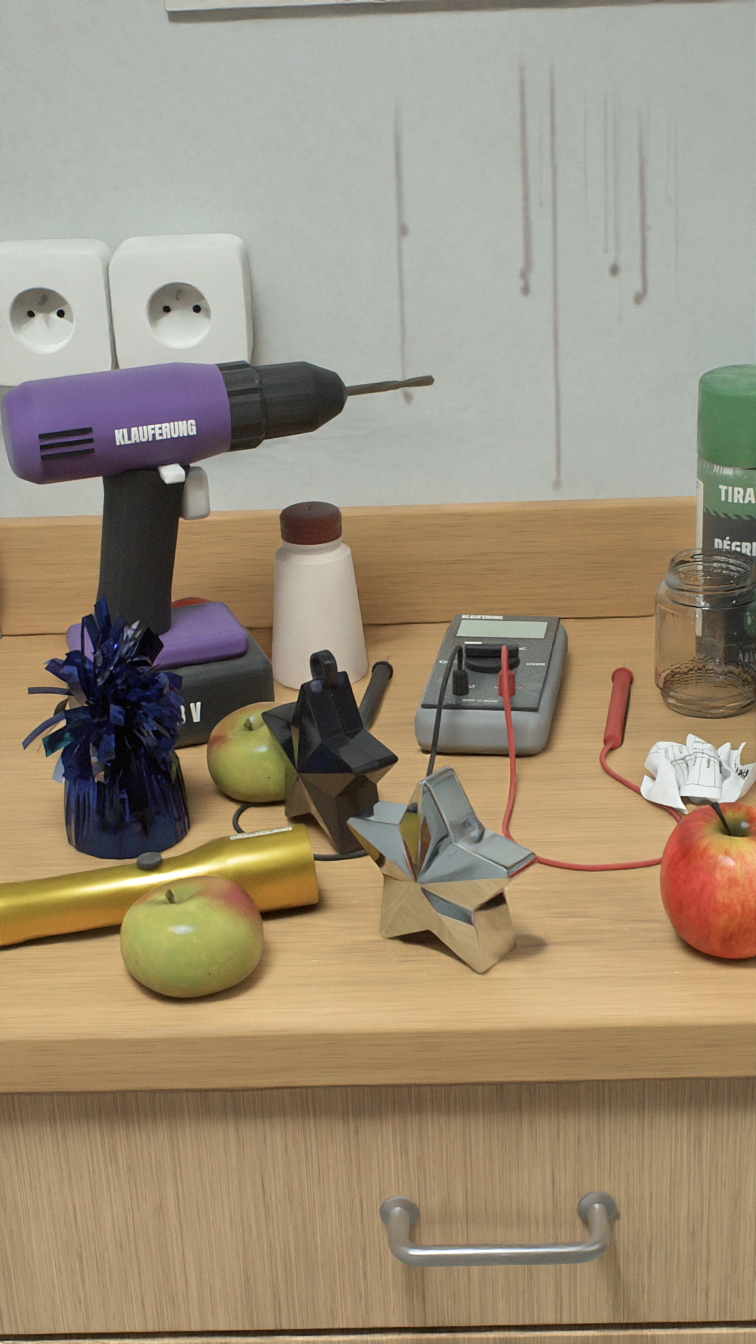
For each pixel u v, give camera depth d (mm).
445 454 1381
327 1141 1013
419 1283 1047
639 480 1386
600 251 1324
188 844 1143
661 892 1014
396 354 1354
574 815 1155
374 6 1266
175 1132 1013
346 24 1271
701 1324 1061
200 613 1266
